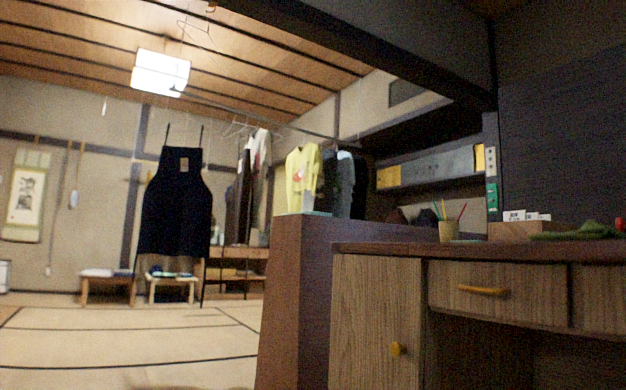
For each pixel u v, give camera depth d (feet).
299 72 12.421
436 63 6.909
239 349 7.956
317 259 4.613
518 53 7.607
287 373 4.276
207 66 12.208
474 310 2.045
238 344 8.369
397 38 6.355
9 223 11.993
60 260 12.965
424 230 6.016
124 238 14.414
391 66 6.288
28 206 12.449
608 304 1.461
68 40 10.410
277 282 4.782
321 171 8.386
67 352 6.423
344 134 13.074
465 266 2.143
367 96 12.185
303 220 4.534
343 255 3.117
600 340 2.613
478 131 10.309
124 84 13.677
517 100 3.704
